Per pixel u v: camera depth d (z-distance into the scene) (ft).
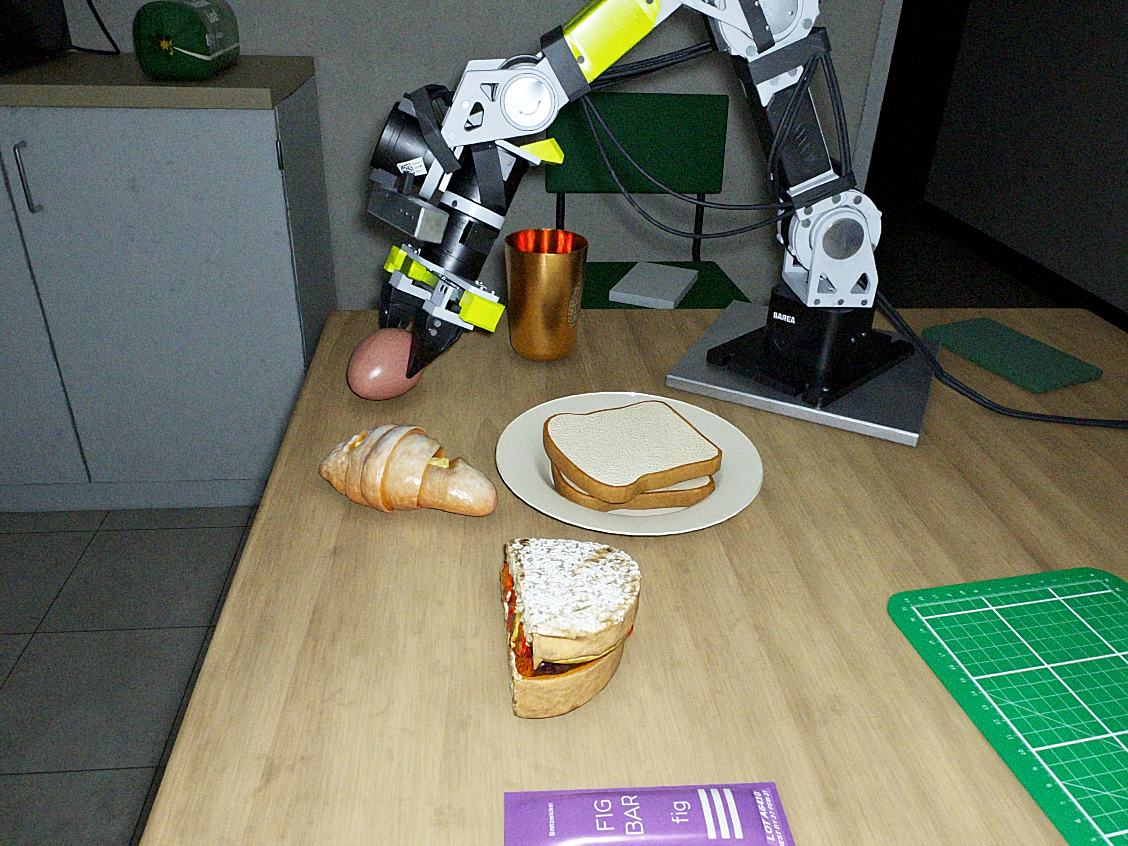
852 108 6.587
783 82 2.185
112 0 5.681
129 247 5.038
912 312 3.192
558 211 6.473
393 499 1.882
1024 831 1.278
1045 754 1.399
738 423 2.375
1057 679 1.550
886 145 18.437
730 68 6.343
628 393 2.355
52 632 4.912
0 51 4.693
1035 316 3.210
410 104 2.194
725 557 1.843
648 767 1.358
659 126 6.248
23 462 5.658
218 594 5.261
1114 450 2.325
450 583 1.732
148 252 5.065
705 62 6.302
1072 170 10.205
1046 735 1.434
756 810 1.253
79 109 4.638
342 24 5.912
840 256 2.390
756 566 1.820
